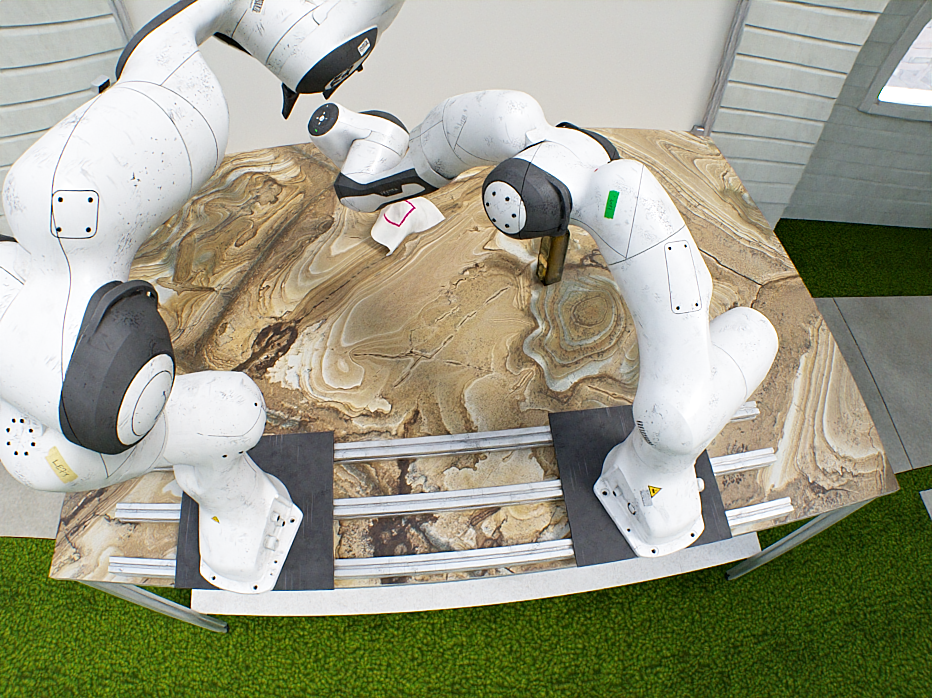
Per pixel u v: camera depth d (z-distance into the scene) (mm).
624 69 1472
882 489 938
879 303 2434
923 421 2012
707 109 1591
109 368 278
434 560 859
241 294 1220
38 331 265
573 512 900
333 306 1200
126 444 313
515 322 1180
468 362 1119
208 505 716
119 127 276
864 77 1989
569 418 1005
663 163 1547
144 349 300
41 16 1210
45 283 274
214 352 1124
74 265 276
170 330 1158
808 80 1615
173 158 312
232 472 683
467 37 1358
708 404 590
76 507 897
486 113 659
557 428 993
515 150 676
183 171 325
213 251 1306
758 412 1019
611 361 1124
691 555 1509
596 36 1377
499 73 1464
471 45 1380
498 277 1255
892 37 1824
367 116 892
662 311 605
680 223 596
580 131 690
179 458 587
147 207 305
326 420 1036
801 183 2561
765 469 978
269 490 817
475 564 853
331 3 458
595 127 1815
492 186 634
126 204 286
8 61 1293
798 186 2578
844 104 2119
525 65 1448
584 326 1177
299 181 1466
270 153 1554
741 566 1567
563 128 696
